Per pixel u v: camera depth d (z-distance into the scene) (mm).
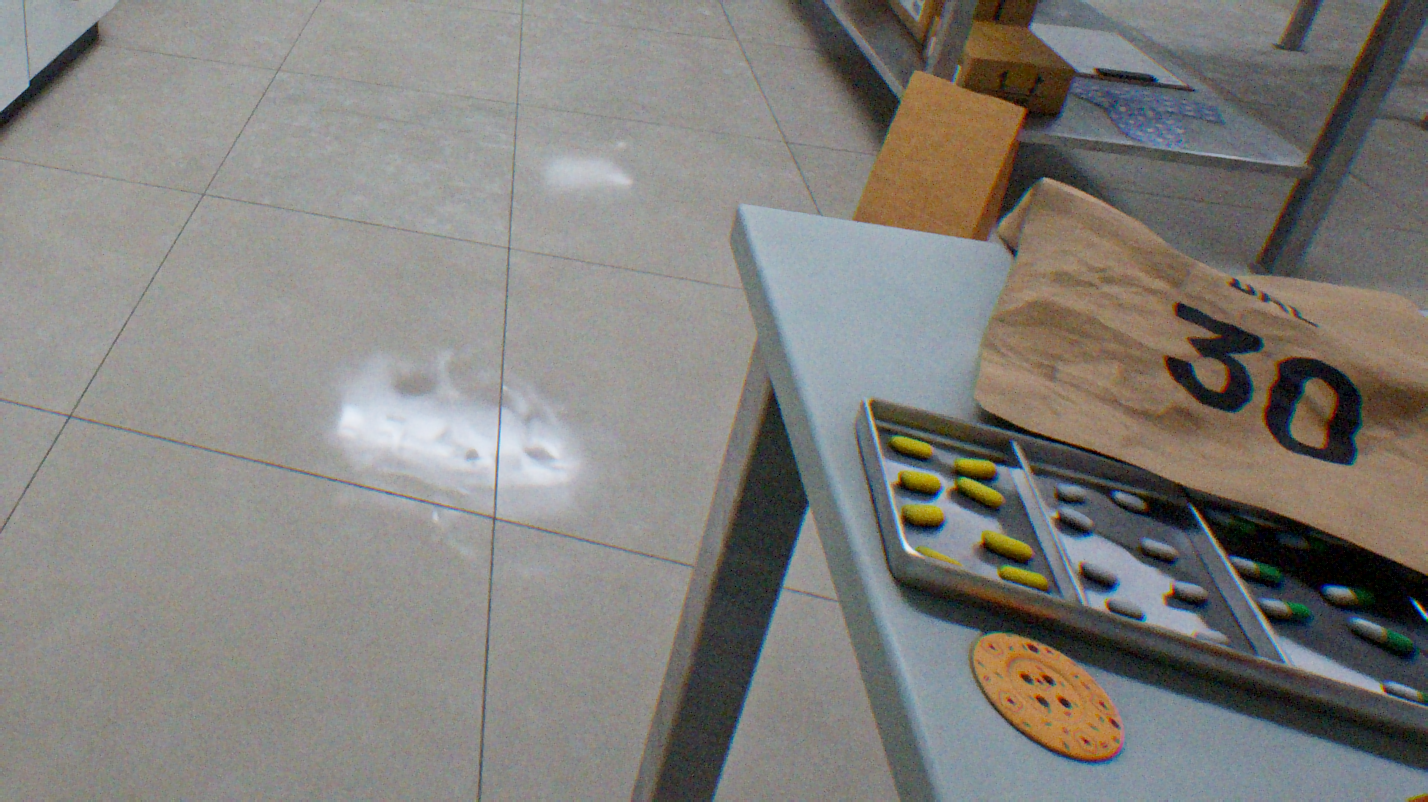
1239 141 1776
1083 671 321
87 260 1704
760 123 2261
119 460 1302
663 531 1225
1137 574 354
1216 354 437
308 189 1939
